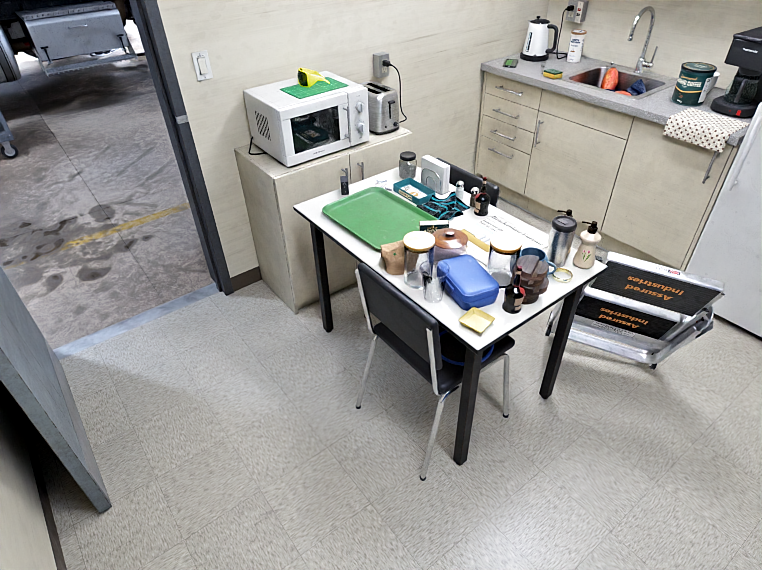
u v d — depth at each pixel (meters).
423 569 1.719
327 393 2.318
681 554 1.736
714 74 2.667
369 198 2.218
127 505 1.922
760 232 2.287
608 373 2.370
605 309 2.112
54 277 3.062
